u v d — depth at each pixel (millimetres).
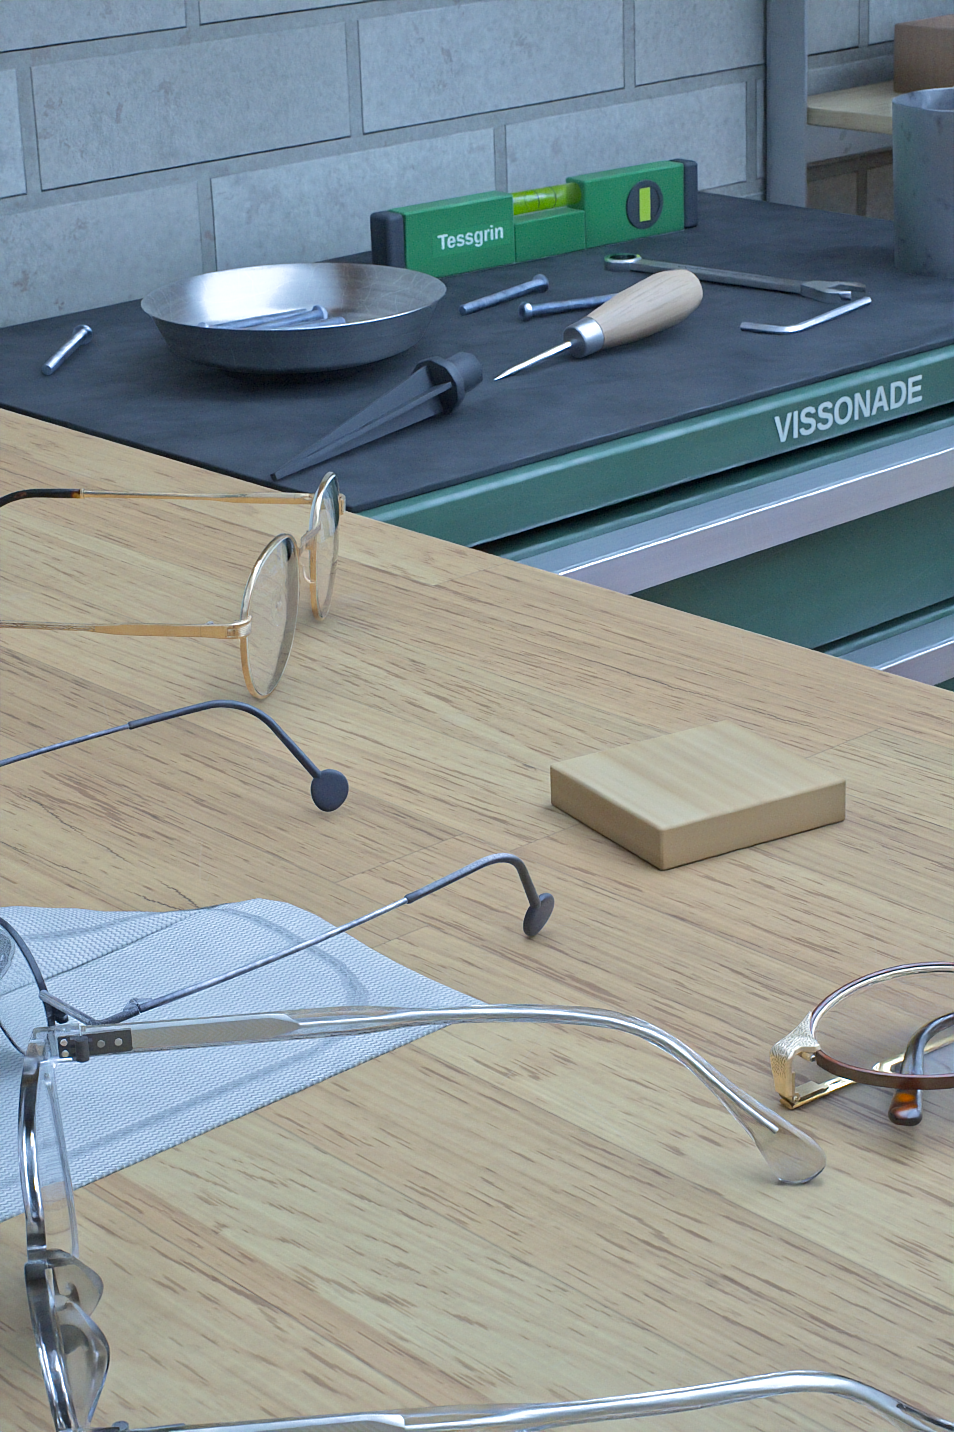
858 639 1408
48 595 944
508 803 760
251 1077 618
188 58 1565
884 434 1388
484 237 1595
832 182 1947
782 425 1325
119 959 676
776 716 814
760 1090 606
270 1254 551
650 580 1252
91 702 845
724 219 1715
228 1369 514
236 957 675
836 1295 530
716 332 1438
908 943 671
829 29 1908
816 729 803
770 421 1319
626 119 1801
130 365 1417
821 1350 513
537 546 1239
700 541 1268
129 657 882
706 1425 493
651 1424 494
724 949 671
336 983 660
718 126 1859
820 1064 594
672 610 906
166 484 1065
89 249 1551
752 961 665
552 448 1243
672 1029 634
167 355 1434
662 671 853
